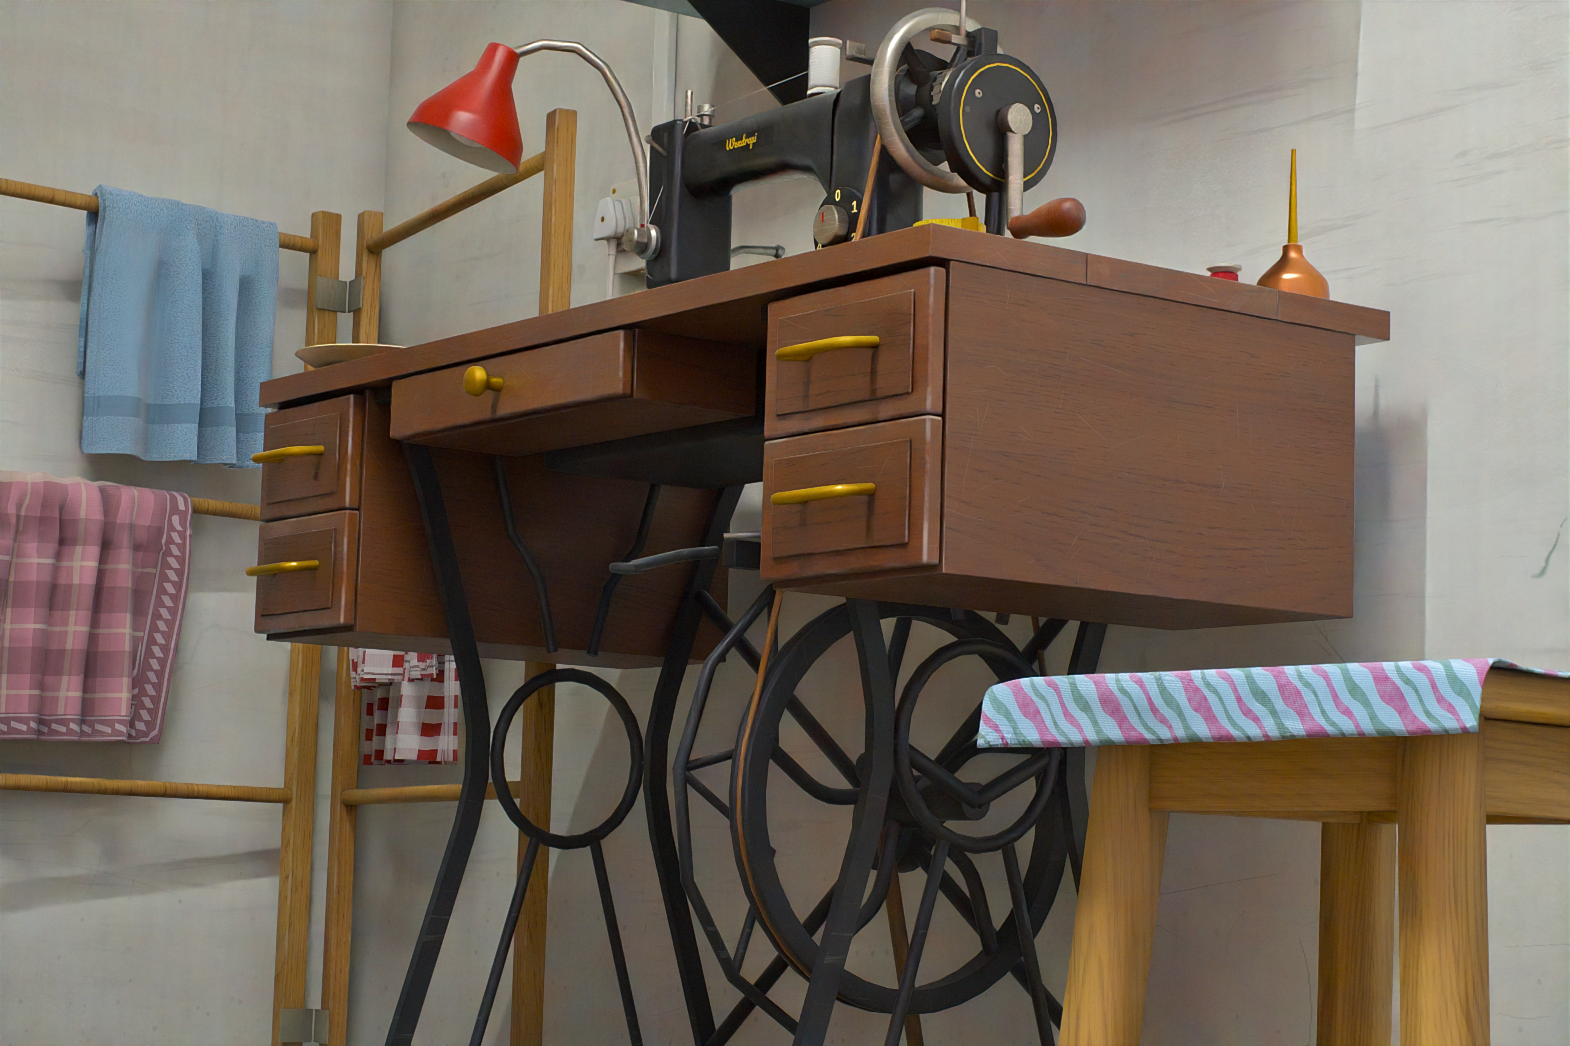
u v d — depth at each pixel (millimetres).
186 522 3325
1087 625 2358
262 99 3512
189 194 3449
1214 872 2437
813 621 2324
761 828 2262
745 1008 2729
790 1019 2312
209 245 3366
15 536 3200
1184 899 2461
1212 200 2510
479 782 2660
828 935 2194
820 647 2306
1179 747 1877
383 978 3430
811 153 2485
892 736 2237
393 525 2654
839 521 2087
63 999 3290
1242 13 2503
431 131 2974
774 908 2263
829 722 2842
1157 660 2510
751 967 2901
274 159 3515
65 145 3366
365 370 2619
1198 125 2531
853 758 2809
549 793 2920
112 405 3266
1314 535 2228
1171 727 1810
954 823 2690
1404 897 1727
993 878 2643
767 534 2154
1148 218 2568
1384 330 2287
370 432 2648
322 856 3483
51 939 3287
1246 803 1836
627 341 2321
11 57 3337
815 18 2962
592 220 3239
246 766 3436
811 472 2117
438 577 2659
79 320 3360
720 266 2648
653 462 2582
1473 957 1711
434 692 3232
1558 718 1761
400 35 3601
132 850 3349
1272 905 2385
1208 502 2168
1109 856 1887
